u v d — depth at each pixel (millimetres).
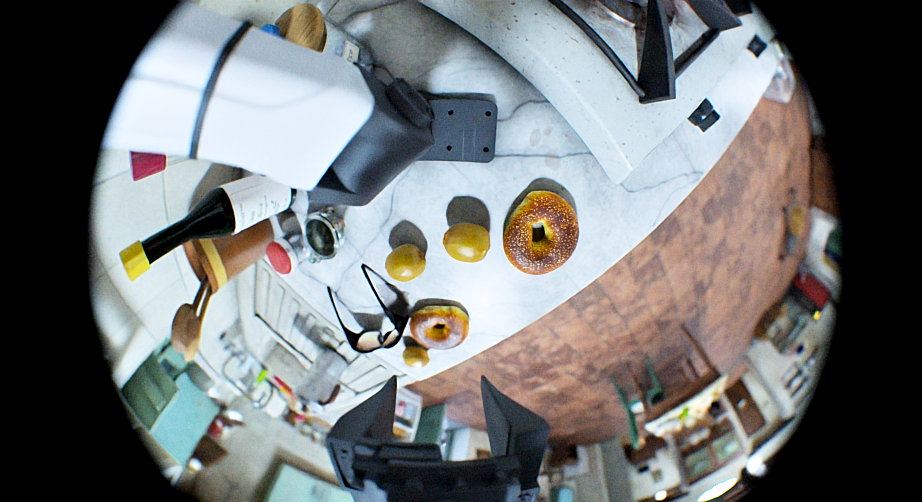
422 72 189
